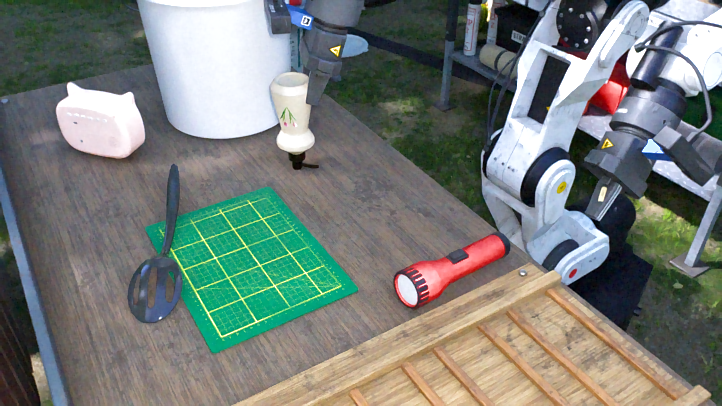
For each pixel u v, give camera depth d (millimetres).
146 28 1132
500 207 1496
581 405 717
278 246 956
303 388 735
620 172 888
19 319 1735
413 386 738
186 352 793
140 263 928
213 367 775
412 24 3723
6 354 1280
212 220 1007
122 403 732
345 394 724
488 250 900
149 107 1320
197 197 1062
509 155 1341
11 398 1150
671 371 771
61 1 4012
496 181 1392
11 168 1132
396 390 733
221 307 853
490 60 2536
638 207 2263
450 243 966
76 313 847
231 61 1117
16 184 1091
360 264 927
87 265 924
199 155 1169
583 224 1645
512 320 820
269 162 1150
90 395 741
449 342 792
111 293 877
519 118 1345
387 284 893
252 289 881
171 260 889
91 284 892
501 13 2567
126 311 850
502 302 824
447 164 2494
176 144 1200
